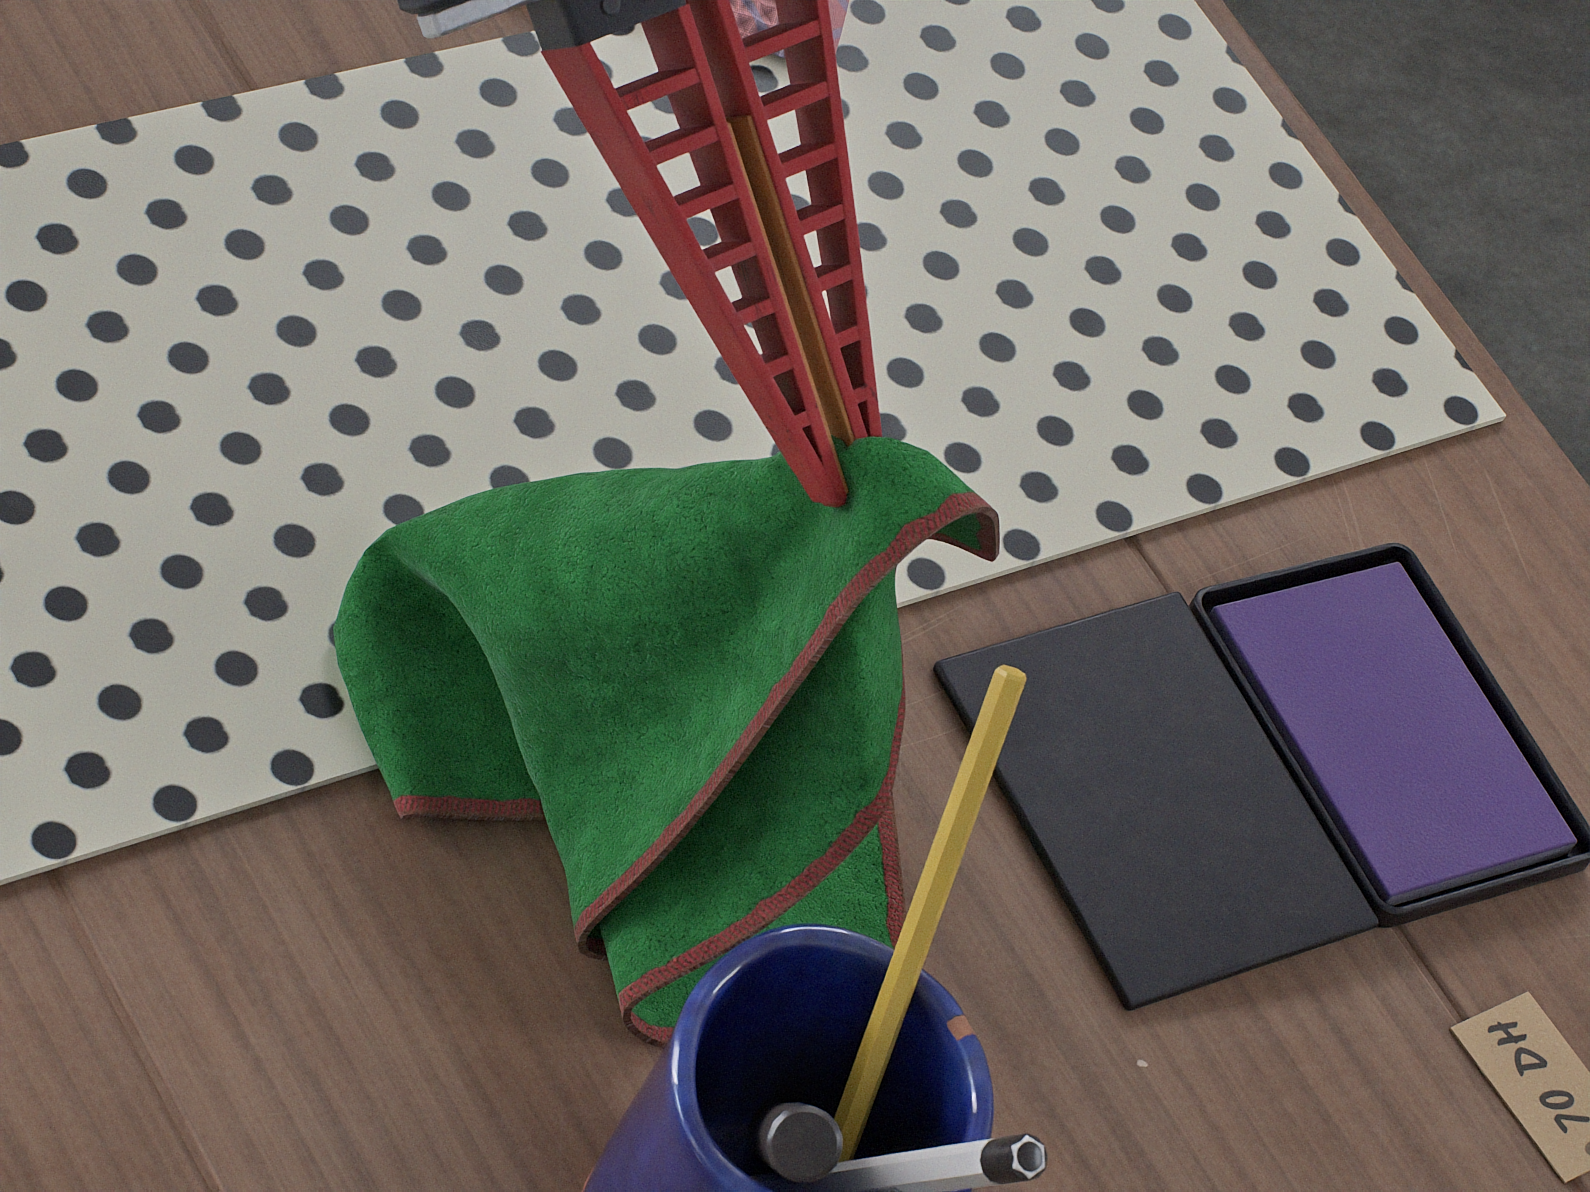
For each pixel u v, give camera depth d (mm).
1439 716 1141
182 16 1178
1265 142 1269
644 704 1016
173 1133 966
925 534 952
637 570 999
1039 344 1191
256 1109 975
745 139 944
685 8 927
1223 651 1132
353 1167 973
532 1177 985
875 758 984
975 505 960
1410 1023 1086
